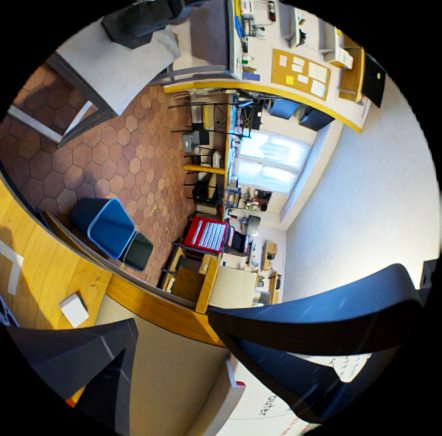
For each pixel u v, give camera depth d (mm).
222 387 63
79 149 474
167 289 1908
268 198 2744
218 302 185
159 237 1839
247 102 854
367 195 653
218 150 2259
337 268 989
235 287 200
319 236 1542
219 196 3264
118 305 163
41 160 234
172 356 122
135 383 76
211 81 824
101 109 175
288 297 1923
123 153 872
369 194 623
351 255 814
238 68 449
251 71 592
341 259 963
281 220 2878
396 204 273
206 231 2606
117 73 122
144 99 792
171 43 159
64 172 424
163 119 1187
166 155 1516
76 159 481
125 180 997
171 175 1783
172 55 214
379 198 484
